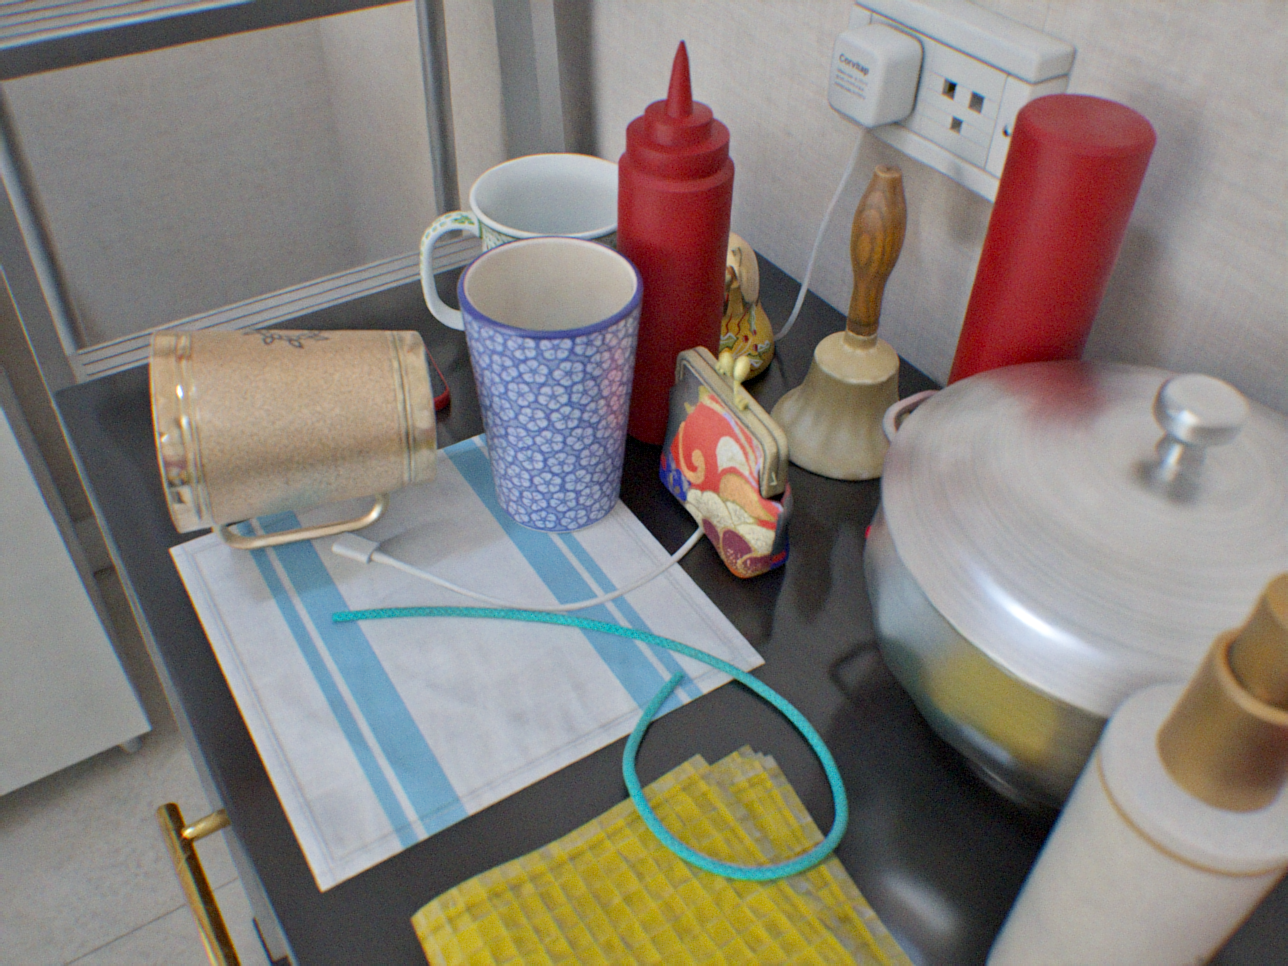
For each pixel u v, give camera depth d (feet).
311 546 1.775
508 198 2.110
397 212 4.566
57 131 4.227
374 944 1.299
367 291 2.867
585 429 1.648
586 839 1.356
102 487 1.869
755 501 1.642
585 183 2.131
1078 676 1.124
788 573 1.760
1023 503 1.231
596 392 1.605
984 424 1.349
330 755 1.487
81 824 4.439
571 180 2.135
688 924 1.279
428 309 2.289
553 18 2.636
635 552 1.783
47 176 4.301
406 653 1.619
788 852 1.361
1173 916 0.962
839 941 1.264
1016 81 1.654
